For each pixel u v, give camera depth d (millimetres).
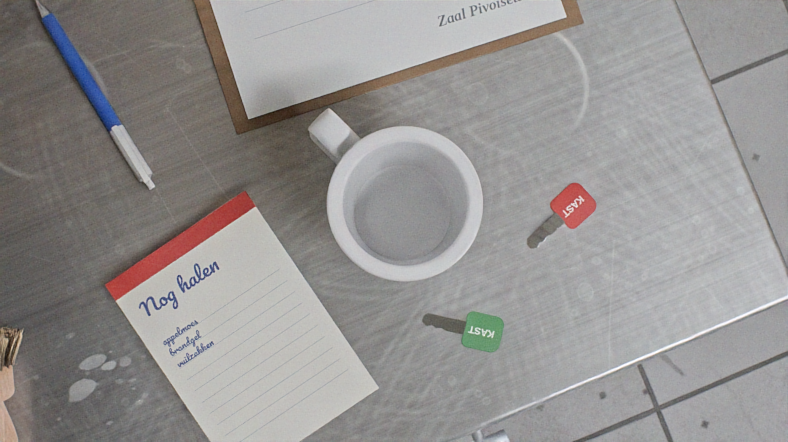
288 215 1291
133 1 1302
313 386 1275
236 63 1294
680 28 1302
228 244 1281
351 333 1286
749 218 1293
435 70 1297
